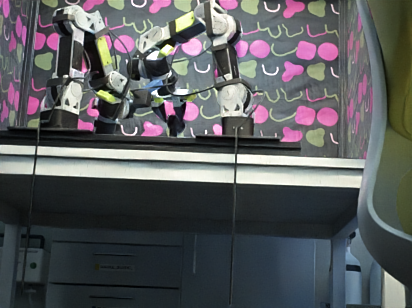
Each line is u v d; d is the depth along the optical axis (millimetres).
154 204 2466
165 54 2093
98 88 2150
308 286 2855
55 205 2569
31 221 2719
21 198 2467
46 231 3474
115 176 1863
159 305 2852
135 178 1861
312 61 2915
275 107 2871
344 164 1853
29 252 3077
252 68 2911
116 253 2865
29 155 1873
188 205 2456
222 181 1856
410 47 909
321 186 1851
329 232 2696
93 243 2987
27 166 1872
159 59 2104
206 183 1873
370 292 3289
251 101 2002
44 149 1871
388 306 1779
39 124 1832
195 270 2843
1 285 2665
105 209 2603
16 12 2784
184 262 2889
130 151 1867
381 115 953
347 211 2384
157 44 2139
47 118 1958
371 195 927
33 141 1889
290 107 2871
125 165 1869
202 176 1860
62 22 2029
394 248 906
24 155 1875
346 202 2286
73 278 2885
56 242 2922
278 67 2910
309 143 2835
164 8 2976
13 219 2648
